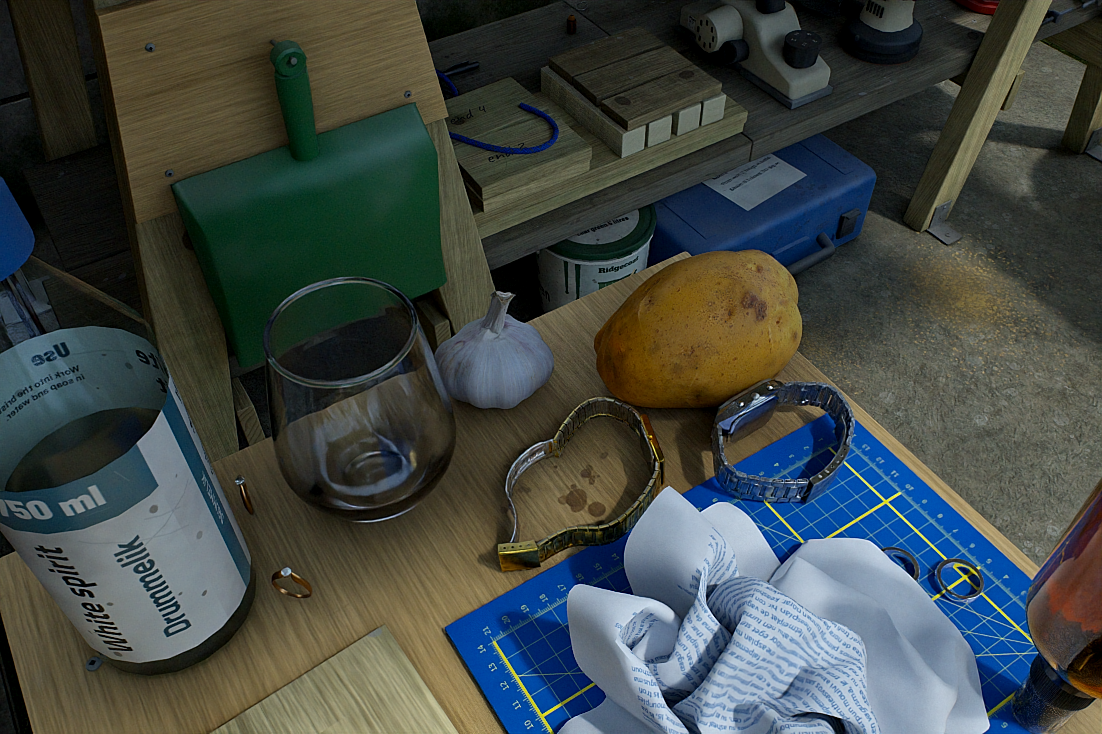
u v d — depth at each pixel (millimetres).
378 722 390
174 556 372
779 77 1434
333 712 392
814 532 466
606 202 1297
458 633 431
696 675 373
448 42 1581
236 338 961
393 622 439
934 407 1462
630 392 491
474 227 1121
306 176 885
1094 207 1786
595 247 1391
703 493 482
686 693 387
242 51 823
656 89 1312
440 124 1001
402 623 439
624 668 366
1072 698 368
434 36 2017
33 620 441
